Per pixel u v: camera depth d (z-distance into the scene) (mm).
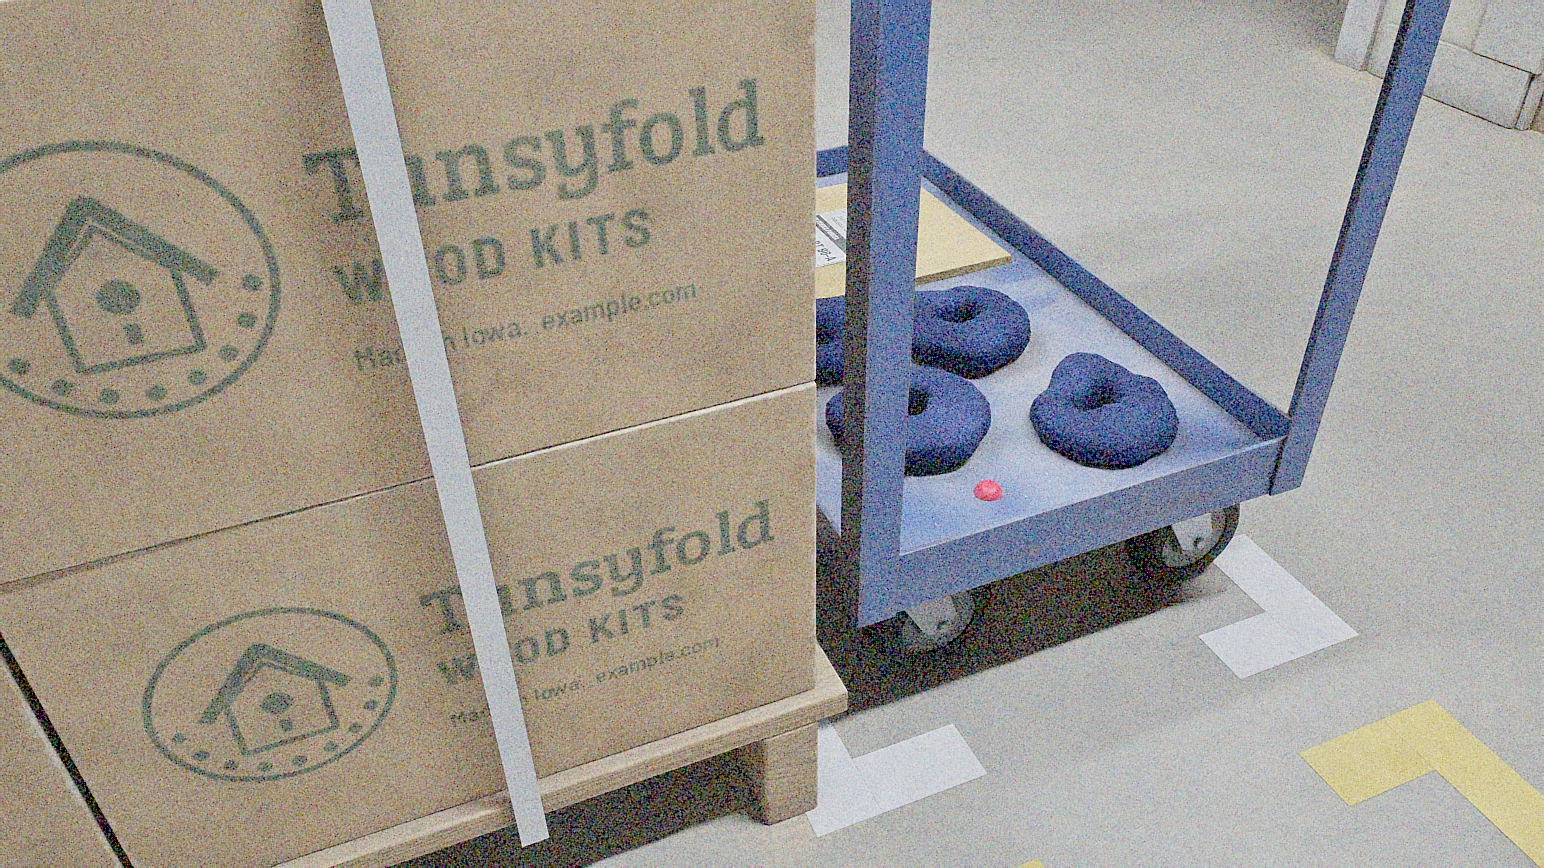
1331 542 996
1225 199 1547
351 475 527
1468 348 1239
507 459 556
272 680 573
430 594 581
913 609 835
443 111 456
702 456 599
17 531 481
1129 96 1861
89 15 394
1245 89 1875
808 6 492
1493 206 1513
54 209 422
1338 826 771
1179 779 804
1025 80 1930
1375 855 753
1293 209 1518
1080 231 1480
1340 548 990
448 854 768
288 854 640
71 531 490
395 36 435
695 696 696
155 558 513
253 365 482
